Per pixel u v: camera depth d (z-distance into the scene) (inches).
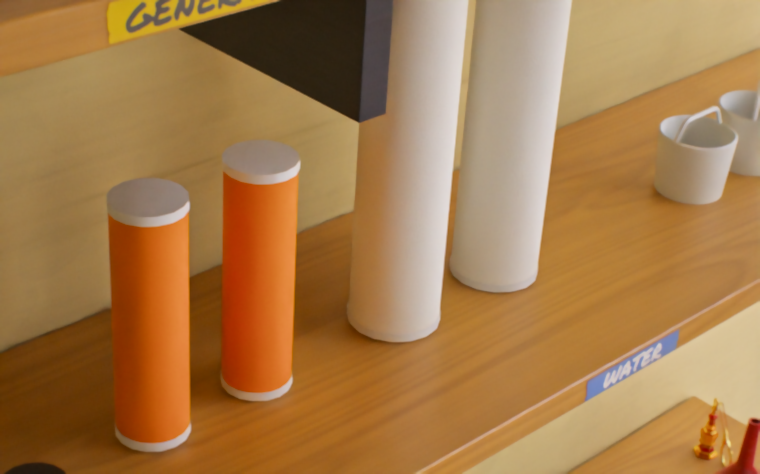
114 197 32.34
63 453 34.69
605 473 61.72
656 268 43.39
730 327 67.00
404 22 34.91
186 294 33.47
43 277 38.17
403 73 35.53
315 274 42.08
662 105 53.19
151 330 33.18
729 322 66.72
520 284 41.82
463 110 47.29
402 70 35.50
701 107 53.22
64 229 38.00
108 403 36.42
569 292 41.99
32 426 35.49
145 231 31.90
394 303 38.76
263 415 36.35
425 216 37.61
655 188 47.69
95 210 38.45
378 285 38.60
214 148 40.47
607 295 41.97
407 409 36.87
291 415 36.41
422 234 37.84
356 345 39.15
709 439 62.50
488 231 40.84
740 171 48.82
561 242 44.39
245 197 33.99
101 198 38.43
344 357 38.65
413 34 35.02
